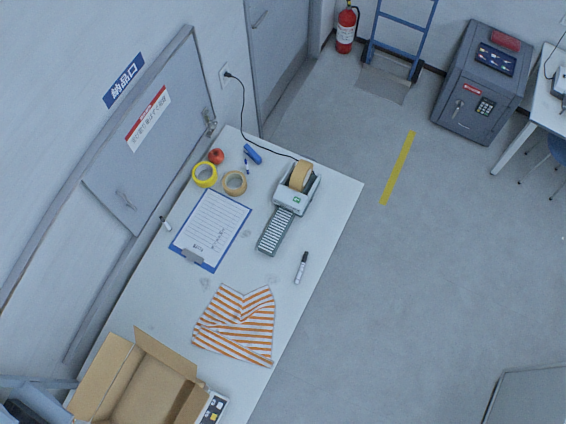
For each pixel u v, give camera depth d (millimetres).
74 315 1510
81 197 1290
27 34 817
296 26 2642
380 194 2740
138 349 1449
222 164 1918
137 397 1479
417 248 2608
